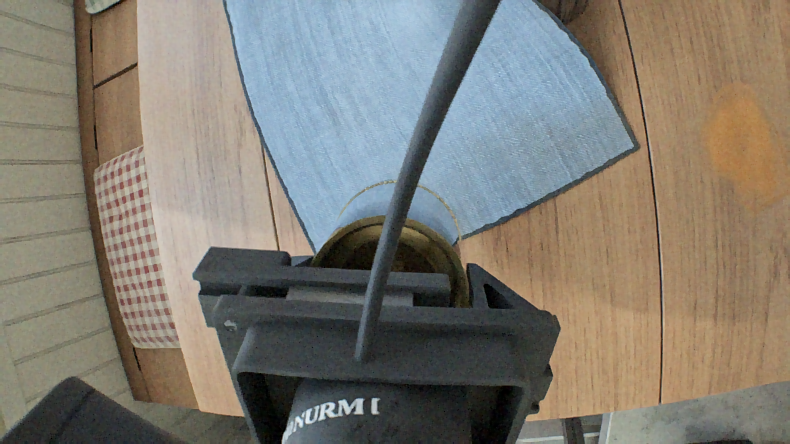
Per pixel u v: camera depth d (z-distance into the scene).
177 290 0.448
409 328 0.124
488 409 0.144
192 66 0.410
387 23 0.352
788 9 0.271
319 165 0.385
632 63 0.313
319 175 0.386
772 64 0.280
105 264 0.865
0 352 0.609
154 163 0.436
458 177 0.357
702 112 0.302
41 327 0.699
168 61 0.418
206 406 0.461
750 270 0.305
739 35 0.285
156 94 0.426
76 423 0.050
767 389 0.420
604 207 0.332
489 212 0.354
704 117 0.303
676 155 0.313
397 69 0.357
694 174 0.310
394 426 0.099
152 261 0.762
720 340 0.318
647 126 0.316
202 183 0.422
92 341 0.823
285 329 0.121
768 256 0.300
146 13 0.421
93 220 0.861
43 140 0.749
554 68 0.315
